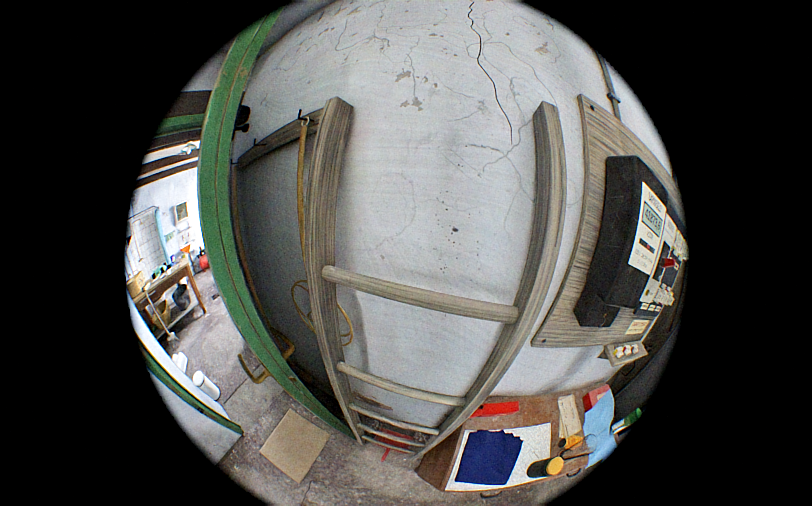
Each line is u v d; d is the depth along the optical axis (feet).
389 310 1.344
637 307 0.436
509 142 0.684
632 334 0.496
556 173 0.471
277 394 2.841
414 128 0.816
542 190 0.595
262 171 1.277
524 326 0.669
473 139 0.750
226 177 0.397
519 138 0.650
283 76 0.737
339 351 1.290
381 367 1.759
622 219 0.331
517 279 0.955
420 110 0.756
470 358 1.314
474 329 1.183
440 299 0.834
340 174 1.051
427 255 1.086
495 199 0.843
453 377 1.491
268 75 0.720
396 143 0.881
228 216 0.475
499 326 1.112
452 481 0.516
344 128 0.834
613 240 0.421
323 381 2.904
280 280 1.777
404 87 0.700
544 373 1.149
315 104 0.861
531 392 1.310
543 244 0.584
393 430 2.734
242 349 3.631
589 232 0.609
